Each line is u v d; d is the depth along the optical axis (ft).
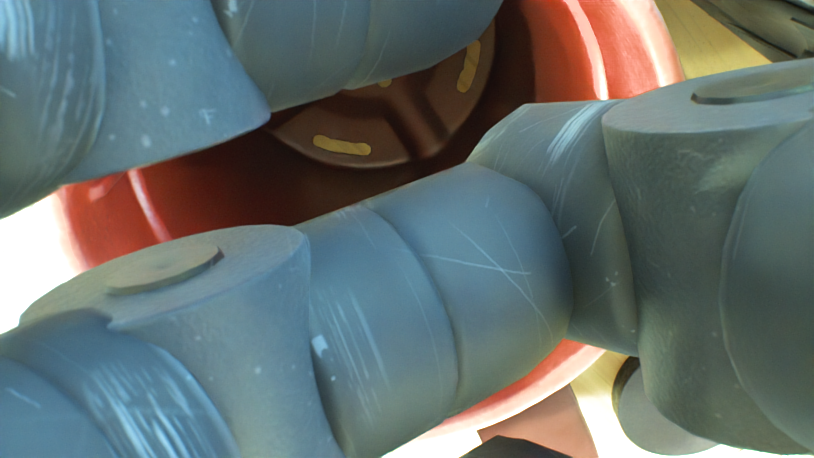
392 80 1.124
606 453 1.509
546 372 0.760
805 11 0.616
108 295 0.183
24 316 0.182
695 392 0.206
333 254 0.197
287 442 0.178
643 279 0.211
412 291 0.197
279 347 0.176
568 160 0.233
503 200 0.222
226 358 0.168
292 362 0.179
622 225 0.216
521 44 1.007
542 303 0.217
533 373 0.770
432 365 0.198
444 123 1.177
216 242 0.210
